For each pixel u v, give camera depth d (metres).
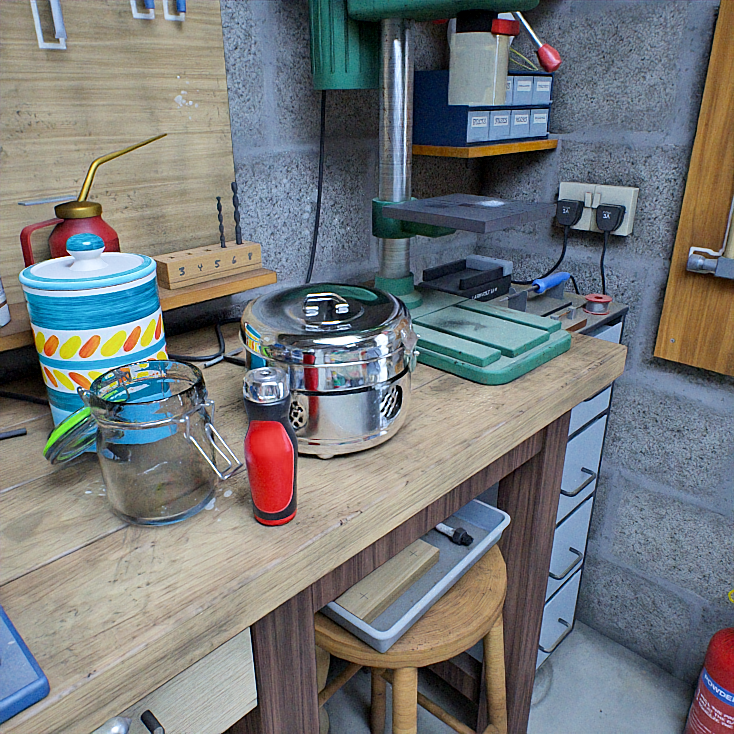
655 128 1.104
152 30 0.744
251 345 0.573
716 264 1.041
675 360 1.166
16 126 0.671
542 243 1.323
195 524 0.510
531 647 1.071
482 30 0.710
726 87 0.986
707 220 1.059
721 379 1.148
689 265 1.069
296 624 0.586
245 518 0.517
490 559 0.850
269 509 0.497
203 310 0.968
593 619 1.517
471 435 0.641
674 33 1.042
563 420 0.900
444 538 0.885
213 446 0.499
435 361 0.791
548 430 0.873
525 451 0.850
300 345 0.543
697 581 1.295
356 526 0.528
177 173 0.816
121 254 0.641
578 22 1.144
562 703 1.341
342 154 1.083
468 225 0.720
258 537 0.494
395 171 0.856
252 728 0.614
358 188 1.132
